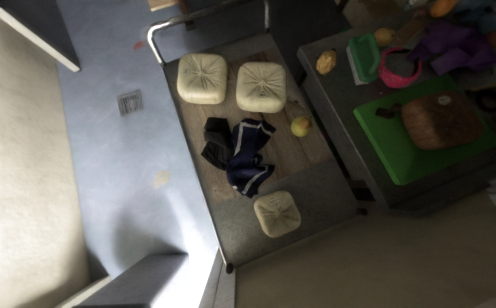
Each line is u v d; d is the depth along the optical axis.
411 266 0.307
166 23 0.579
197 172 0.583
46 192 1.199
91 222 1.374
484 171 0.515
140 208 1.395
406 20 0.680
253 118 0.635
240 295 0.420
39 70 1.496
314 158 0.599
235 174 0.542
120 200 1.410
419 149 0.542
